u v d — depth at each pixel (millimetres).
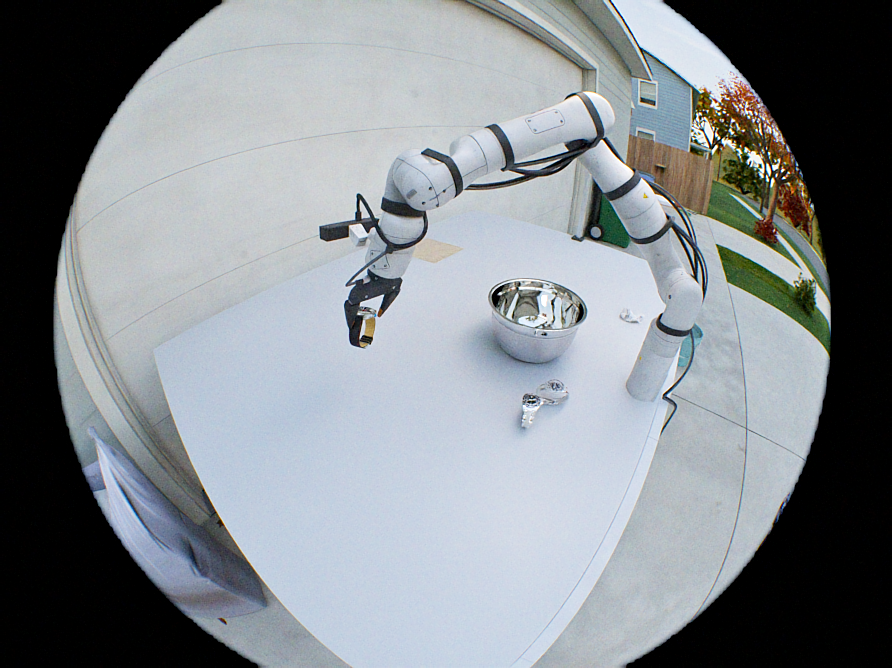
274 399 736
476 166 451
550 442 655
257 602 815
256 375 800
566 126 440
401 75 1411
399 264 548
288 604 350
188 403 690
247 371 811
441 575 429
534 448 644
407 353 896
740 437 1535
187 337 923
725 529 1026
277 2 704
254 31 742
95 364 629
